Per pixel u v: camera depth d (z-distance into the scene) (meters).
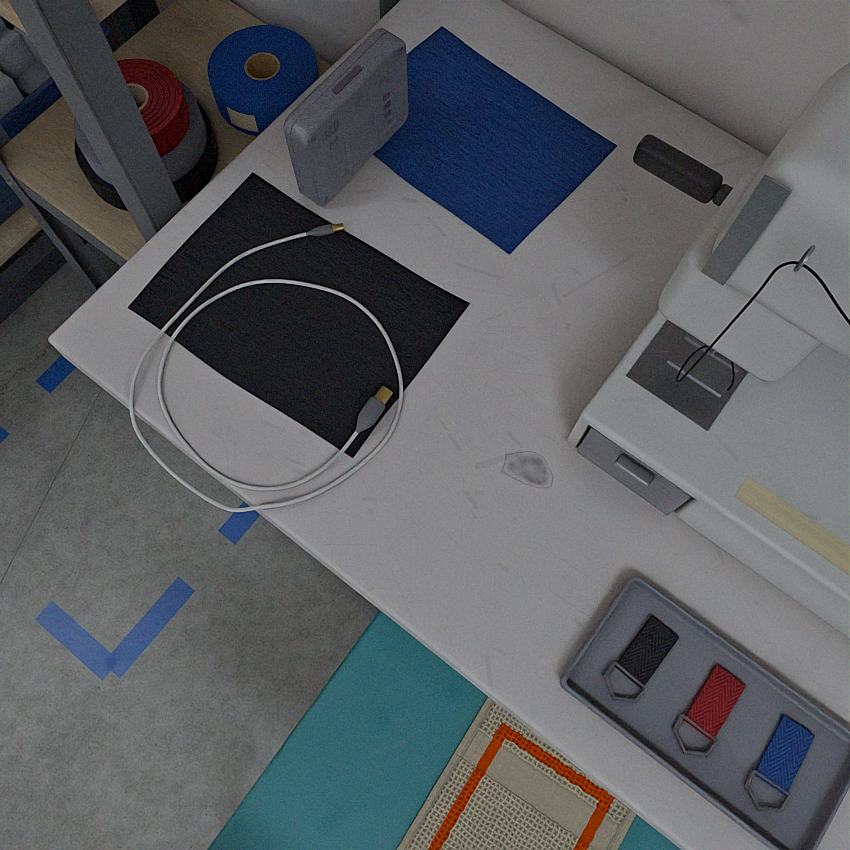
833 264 0.366
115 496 1.397
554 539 0.615
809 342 0.428
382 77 0.657
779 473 0.557
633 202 0.722
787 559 0.540
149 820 1.223
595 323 0.679
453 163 0.733
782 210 0.360
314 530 0.614
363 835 0.817
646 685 0.576
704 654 0.584
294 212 0.712
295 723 1.275
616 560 0.610
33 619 1.323
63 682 1.290
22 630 1.317
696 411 0.572
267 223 0.707
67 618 1.322
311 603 1.340
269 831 0.817
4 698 1.280
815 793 0.553
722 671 0.576
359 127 0.677
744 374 0.582
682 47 0.725
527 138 0.743
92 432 1.437
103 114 0.626
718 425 0.569
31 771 1.244
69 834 1.214
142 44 1.083
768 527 0.544
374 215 0.713
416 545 0.612
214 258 0.694
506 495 0.626
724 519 0.567
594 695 0.573
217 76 1.003
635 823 0.825
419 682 0.870
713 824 0.548
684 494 0.567
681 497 0.575
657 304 0.687
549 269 0.697
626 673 0.574
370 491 0.626
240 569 1.357
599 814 0.825
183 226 0.706
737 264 0.405
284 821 0.821
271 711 1.280
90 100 0.607
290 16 1.082
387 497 0.624
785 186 0.348
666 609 0.595
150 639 1.313
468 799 0.828
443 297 0.685
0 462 1.415
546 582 0.603
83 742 1.259
